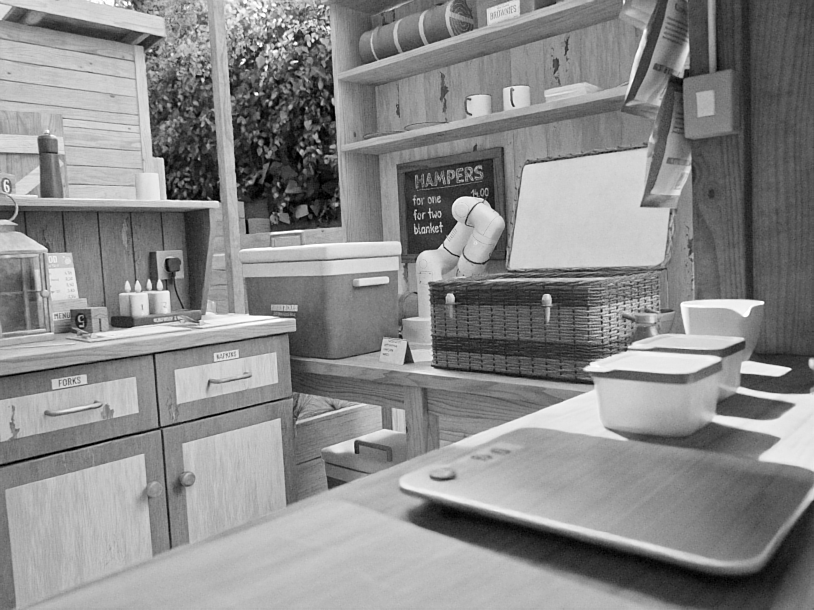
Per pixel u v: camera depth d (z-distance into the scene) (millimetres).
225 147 3859
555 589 300
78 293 1912
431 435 1685
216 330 1685
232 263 3902
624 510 383
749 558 319
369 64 2333
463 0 2275
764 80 919
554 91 1900
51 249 1859
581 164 1828
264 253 2030
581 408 697
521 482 437
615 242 1711
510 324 1504
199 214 2079
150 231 2062
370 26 2560
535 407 1463
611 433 601
